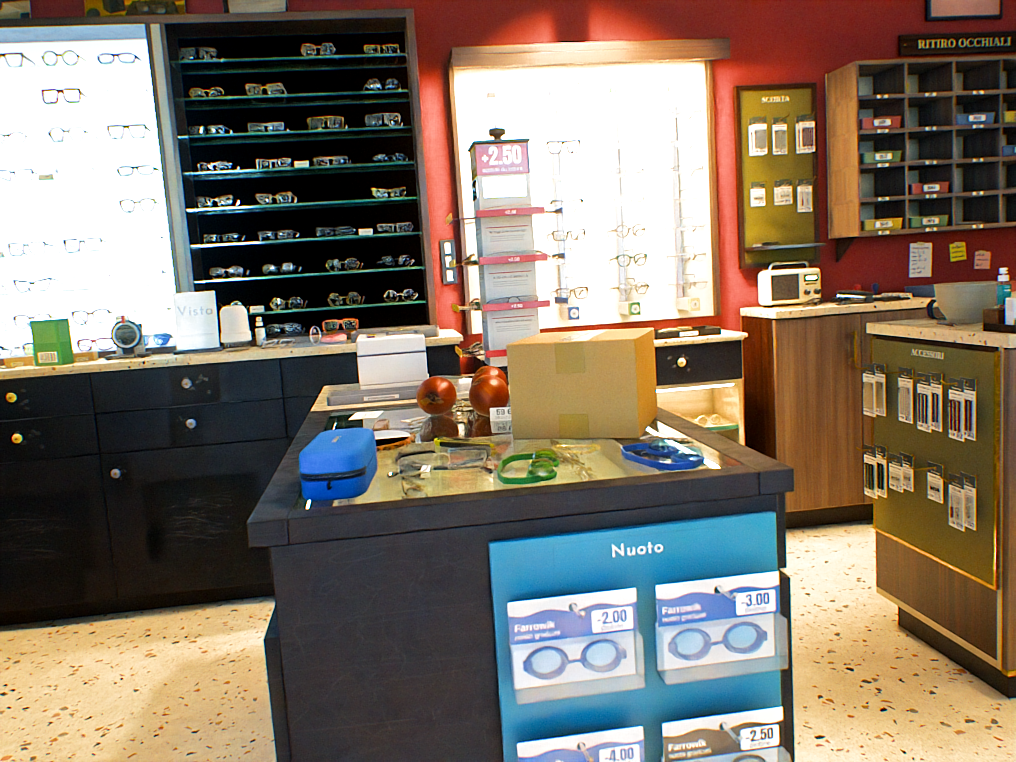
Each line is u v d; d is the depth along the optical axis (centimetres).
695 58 340.6
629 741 103.2
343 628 101.0
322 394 209.5
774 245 366.6
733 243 376.4
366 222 350.3
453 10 348.7
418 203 350.1
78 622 314.0
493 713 104.8
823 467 358.1
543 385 134.0
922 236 388.3
